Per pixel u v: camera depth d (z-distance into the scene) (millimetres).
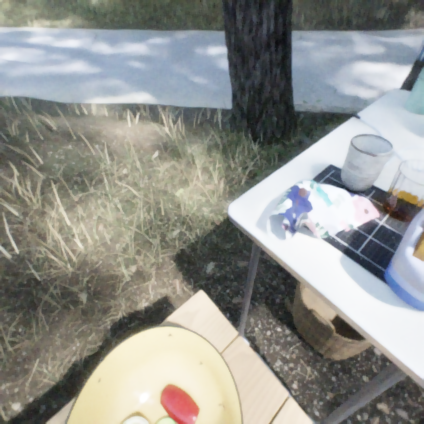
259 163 1710
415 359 342
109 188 1246
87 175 1264
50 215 1106
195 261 1225
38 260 1026
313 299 1110
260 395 450
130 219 1231
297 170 629
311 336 938
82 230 1130
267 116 1737
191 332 426
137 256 1164
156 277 1139
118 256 1138
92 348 967
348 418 847
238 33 1531
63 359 936
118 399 425
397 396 886
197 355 442
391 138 716
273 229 499
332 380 916
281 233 493
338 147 694
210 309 559
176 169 1494
